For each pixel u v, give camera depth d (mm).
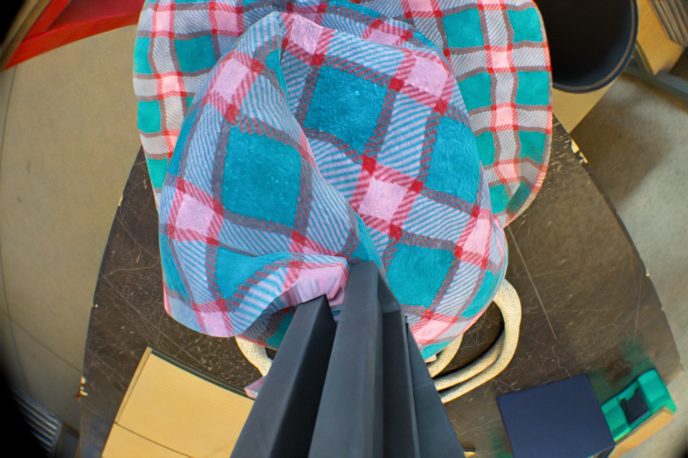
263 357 199
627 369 316
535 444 235
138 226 162
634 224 688
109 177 971
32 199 963
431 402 57
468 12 114
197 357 222
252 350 193
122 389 253
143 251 171
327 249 68
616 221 187
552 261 198
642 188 706
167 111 125
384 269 77
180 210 65
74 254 1118
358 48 68
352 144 73
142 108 122
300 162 63
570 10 634
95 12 183
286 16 67
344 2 87
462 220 80
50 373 1664
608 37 535
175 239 65
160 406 253
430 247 80
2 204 947
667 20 567
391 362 52
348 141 73
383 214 76
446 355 222
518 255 192
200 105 66
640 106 799
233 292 61
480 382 241
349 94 71
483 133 148
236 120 60
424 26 118
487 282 92
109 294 187
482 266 88
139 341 212
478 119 144
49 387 1803
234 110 60
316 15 91
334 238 67
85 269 1162
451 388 259
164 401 247
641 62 705
